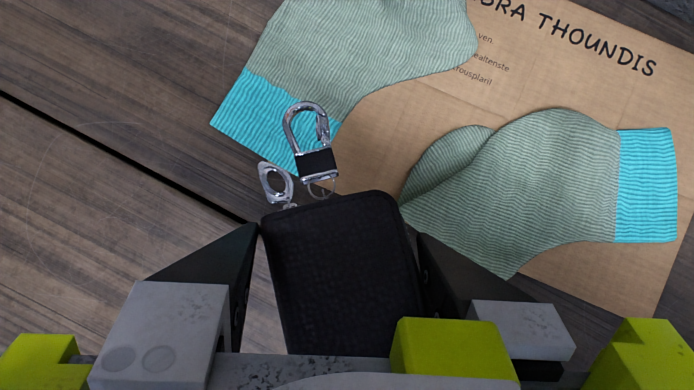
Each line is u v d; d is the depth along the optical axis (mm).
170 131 263
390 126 264
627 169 263
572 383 118
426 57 255
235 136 259
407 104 265
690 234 271
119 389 92
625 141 265
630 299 264
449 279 145
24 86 261
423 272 172
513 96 267
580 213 250
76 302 257
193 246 261
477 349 94
